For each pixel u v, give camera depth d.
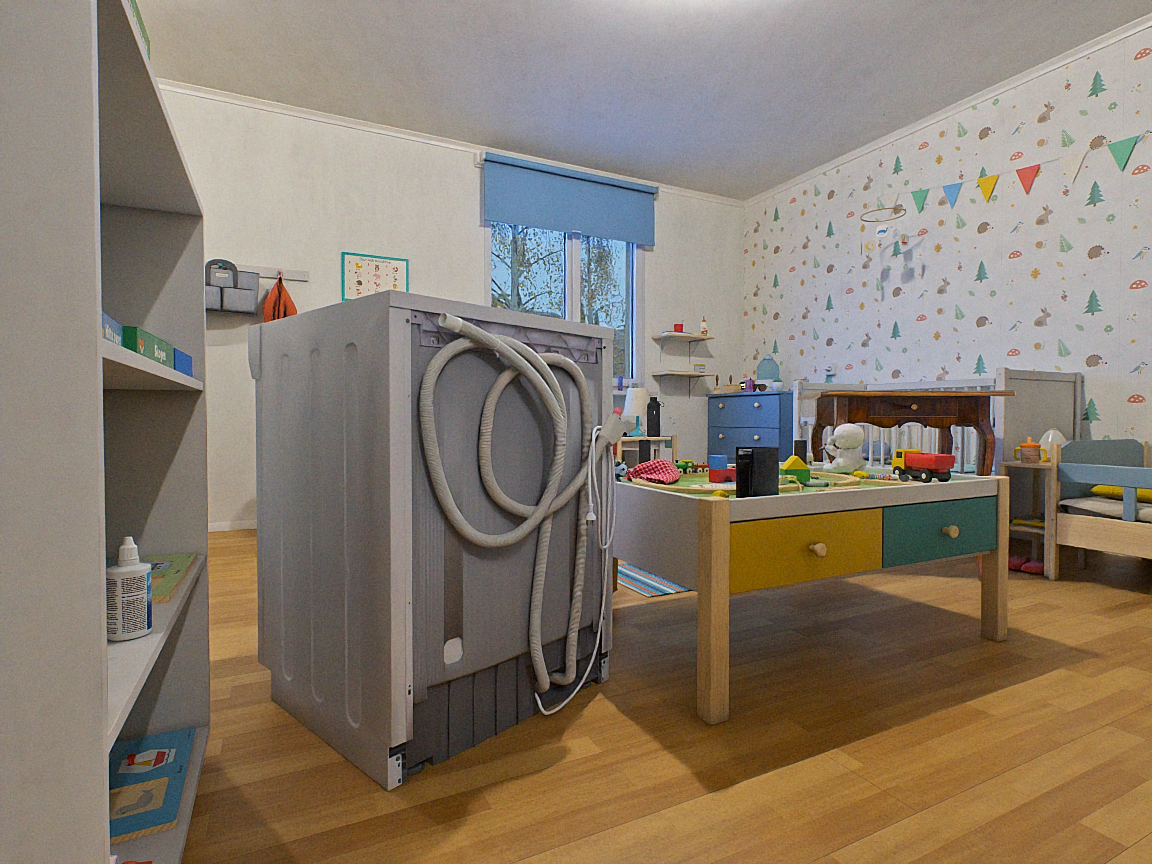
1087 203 2.968
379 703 1.069
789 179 4.624
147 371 0.659
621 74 3.207
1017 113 3.245
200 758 1.041
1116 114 2.863
